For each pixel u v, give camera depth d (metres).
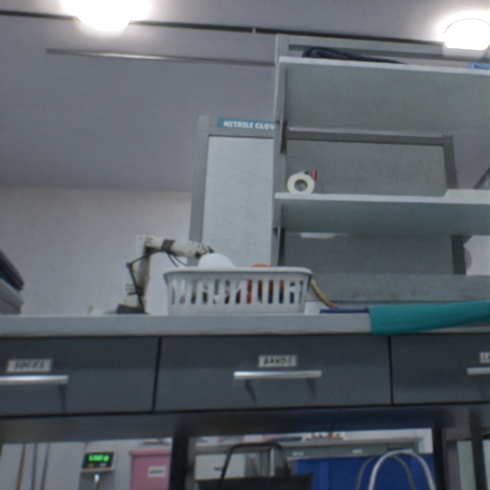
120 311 1.569
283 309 1.285
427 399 1.275
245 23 3.943
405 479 3.498
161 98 4.647
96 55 4.109
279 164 2.106
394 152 2.308
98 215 5.873
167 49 4.138
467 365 1.317
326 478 3.428
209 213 2.096
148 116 4.860
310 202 1.846
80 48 4.087
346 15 3.920
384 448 4.935
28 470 1.935
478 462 1.919
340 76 1.950
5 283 1.314
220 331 1.237
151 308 5.620
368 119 2.188
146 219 5.935
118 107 4.728
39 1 3.685
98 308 5.544
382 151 2.301
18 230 5.696
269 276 1.301
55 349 1.195
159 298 5.666
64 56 4.153
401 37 4.139
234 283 1.285
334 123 2.203
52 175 5.670
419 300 1.999
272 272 1.305
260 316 1.256
